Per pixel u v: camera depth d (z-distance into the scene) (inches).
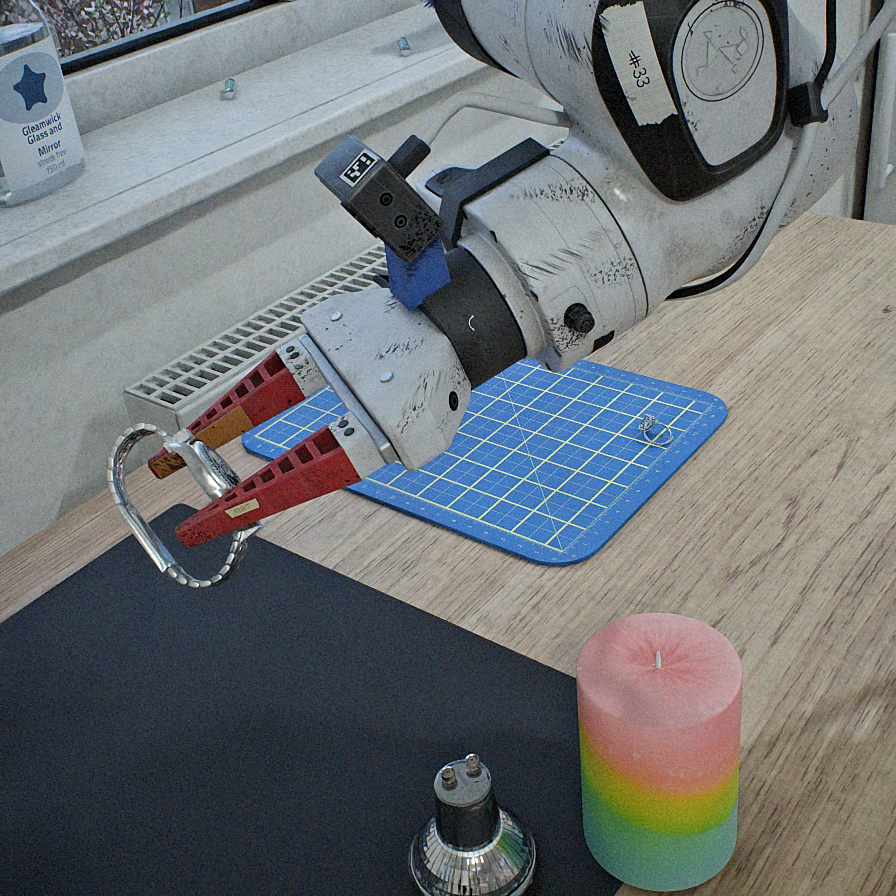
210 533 18.99
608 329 19.96
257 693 24.28
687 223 19.51
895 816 20.14
